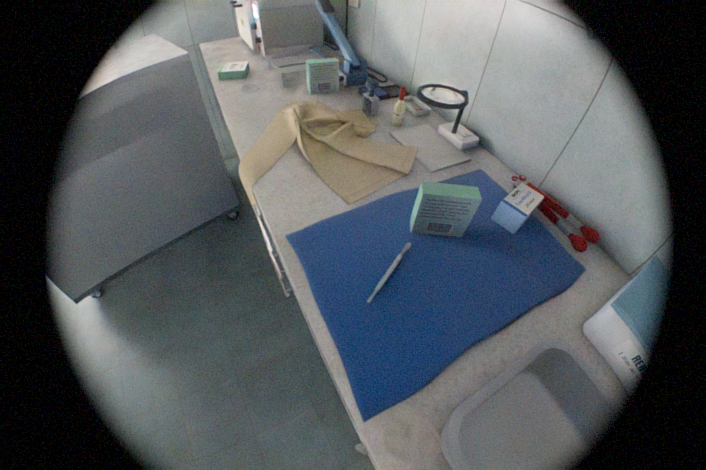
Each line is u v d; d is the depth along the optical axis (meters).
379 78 0.901
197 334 1.187
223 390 1.053
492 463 0.268
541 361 0.308
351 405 0.306
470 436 0.286
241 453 0.919
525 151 0.568
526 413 0.301
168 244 1.339
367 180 0.553
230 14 1.345
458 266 0.434
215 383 1.067
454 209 0.421
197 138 1.131
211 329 1.208
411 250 0.449
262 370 1.116
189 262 1.421
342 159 0.593
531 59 0.477
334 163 0.582
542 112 0.502
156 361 1.094
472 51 0.587
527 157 0.569
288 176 0.551
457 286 0.411
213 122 1.750
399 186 0.551
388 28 0.804
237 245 1.509
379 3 0.791
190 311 1.252
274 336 1.210
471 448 0.278
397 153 0.618
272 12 0.855
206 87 1.571
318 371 1.130
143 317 1.210
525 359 0.274
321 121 0.647
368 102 0.717
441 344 0.352
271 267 1.434
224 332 1.204
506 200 0.468
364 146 0.609
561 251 0.464
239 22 1.060
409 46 0.758
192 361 1.112
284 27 0.911
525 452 0.274
